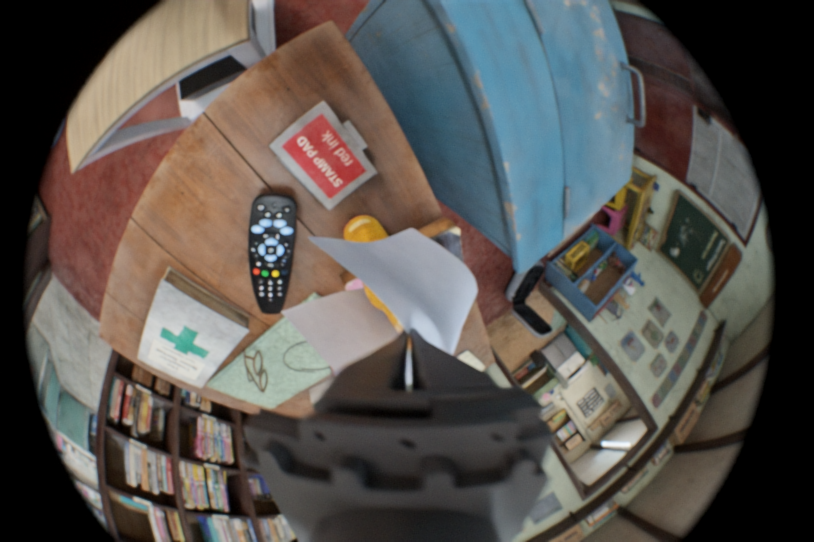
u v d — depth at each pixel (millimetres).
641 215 1354
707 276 827
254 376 439
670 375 1016
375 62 227
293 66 154
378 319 248
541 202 232
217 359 331
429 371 73
